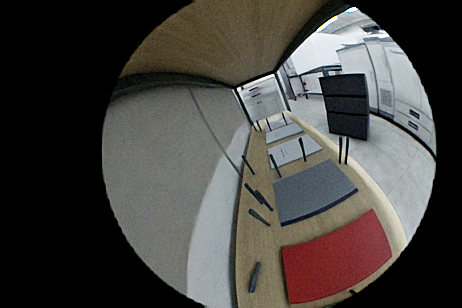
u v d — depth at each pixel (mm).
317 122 1245
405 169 233
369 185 243
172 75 201
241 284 112
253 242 258
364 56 449
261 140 903
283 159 563
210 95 636
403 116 336
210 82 534
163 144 219
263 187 462
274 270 156
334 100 680
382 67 318
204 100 542
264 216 337
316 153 510
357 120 604
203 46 178
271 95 1608
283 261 178
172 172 231
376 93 631
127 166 69
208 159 450
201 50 195
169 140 249
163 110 226
